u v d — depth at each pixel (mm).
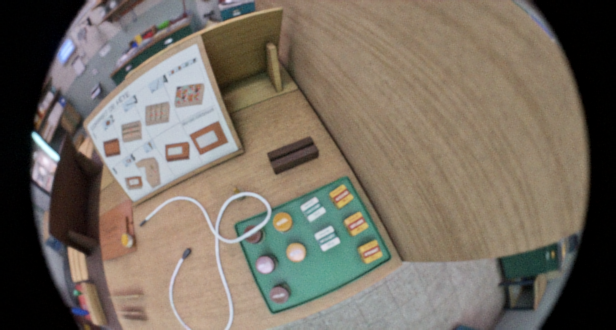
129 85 253
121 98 255
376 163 350
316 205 391
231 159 480
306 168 468
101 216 357
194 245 376
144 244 359
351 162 465
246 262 367
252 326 297
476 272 978
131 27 933
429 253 264
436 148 191
